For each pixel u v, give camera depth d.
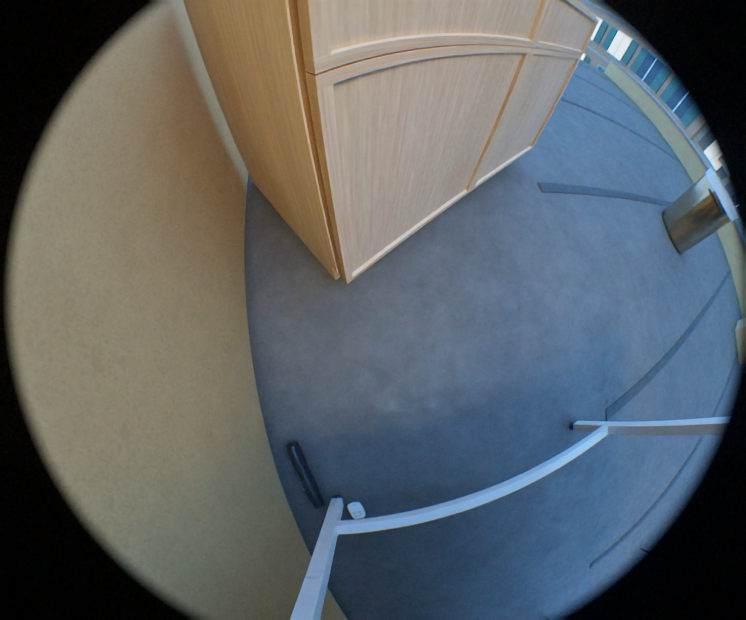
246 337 0.768
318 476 0.680
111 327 0.224
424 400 0.759
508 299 0.854
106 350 0.205
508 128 0.632
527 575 0.503
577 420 0.732
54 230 0.113
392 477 0.688
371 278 0.858
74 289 0.155
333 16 0.137
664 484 0.544
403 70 0.257
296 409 0.739
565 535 0.563
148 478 0.194
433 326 0.822
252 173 0.842
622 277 0.909
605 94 1.773
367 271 0.864
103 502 0.094
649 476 0.592
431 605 0.480
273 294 0.834
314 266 0.863
